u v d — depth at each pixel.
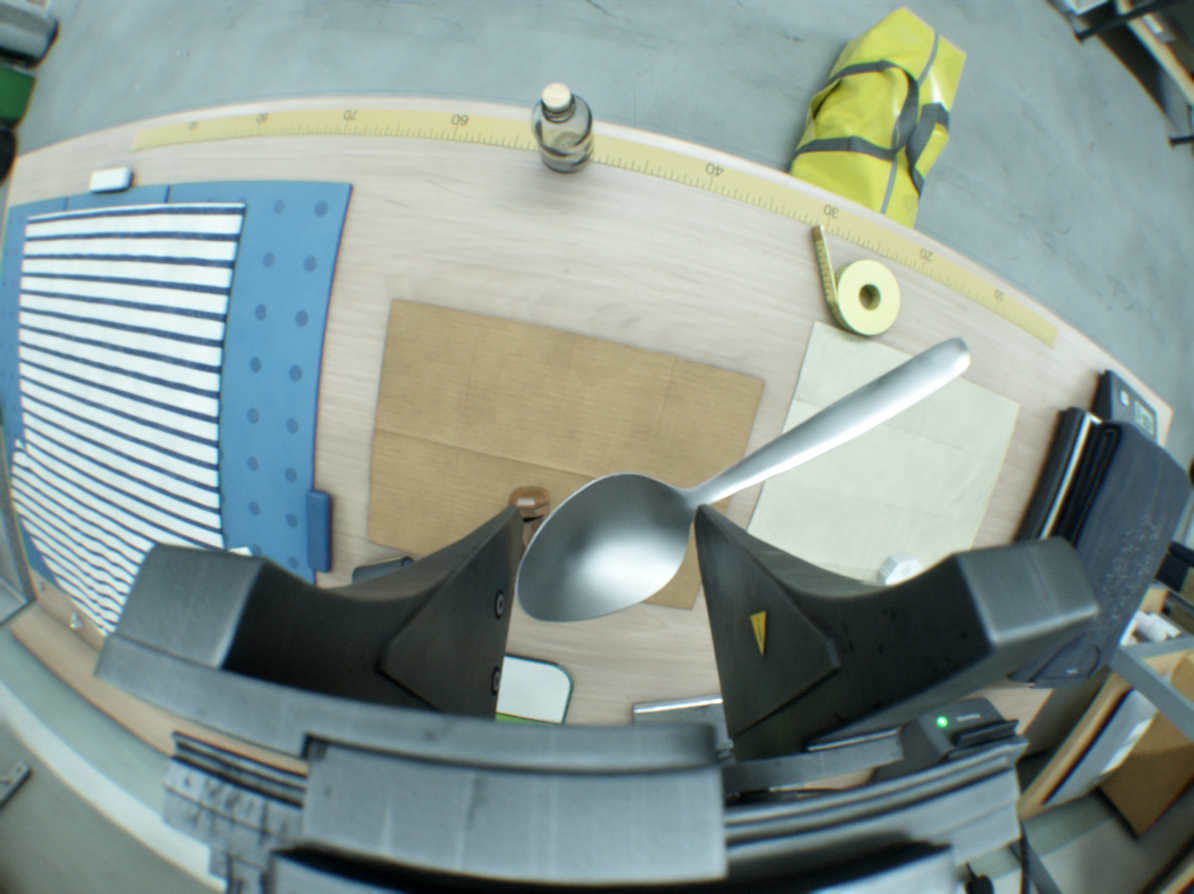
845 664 0.057
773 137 1.085
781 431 0.377
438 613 0.079
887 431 0.378
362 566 0.381
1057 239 1.142
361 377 0.355
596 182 0.321
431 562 0.093
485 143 0.308
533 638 0.424
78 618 0.425
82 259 0.288
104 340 0.317
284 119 0.287
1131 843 0.367
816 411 0.372
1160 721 0.456
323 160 0.303
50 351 0.311
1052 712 0.650
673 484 0.382
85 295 0.300
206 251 0.306
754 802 0.055
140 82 0.853
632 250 0.336
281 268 0.321
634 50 1.008
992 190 1.107
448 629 0.083
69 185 0.265
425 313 0.339
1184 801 0.393
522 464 0.374
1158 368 1.278
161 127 0.269
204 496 0.369
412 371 0.351
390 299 0.339
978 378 0.369
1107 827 0.439
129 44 0.774
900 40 0.738
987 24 0.912
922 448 0.383
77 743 0.302
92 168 0.266
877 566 0.415
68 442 0.343
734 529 0.117
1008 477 0.398
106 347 0.319
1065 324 0.354
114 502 0.367
